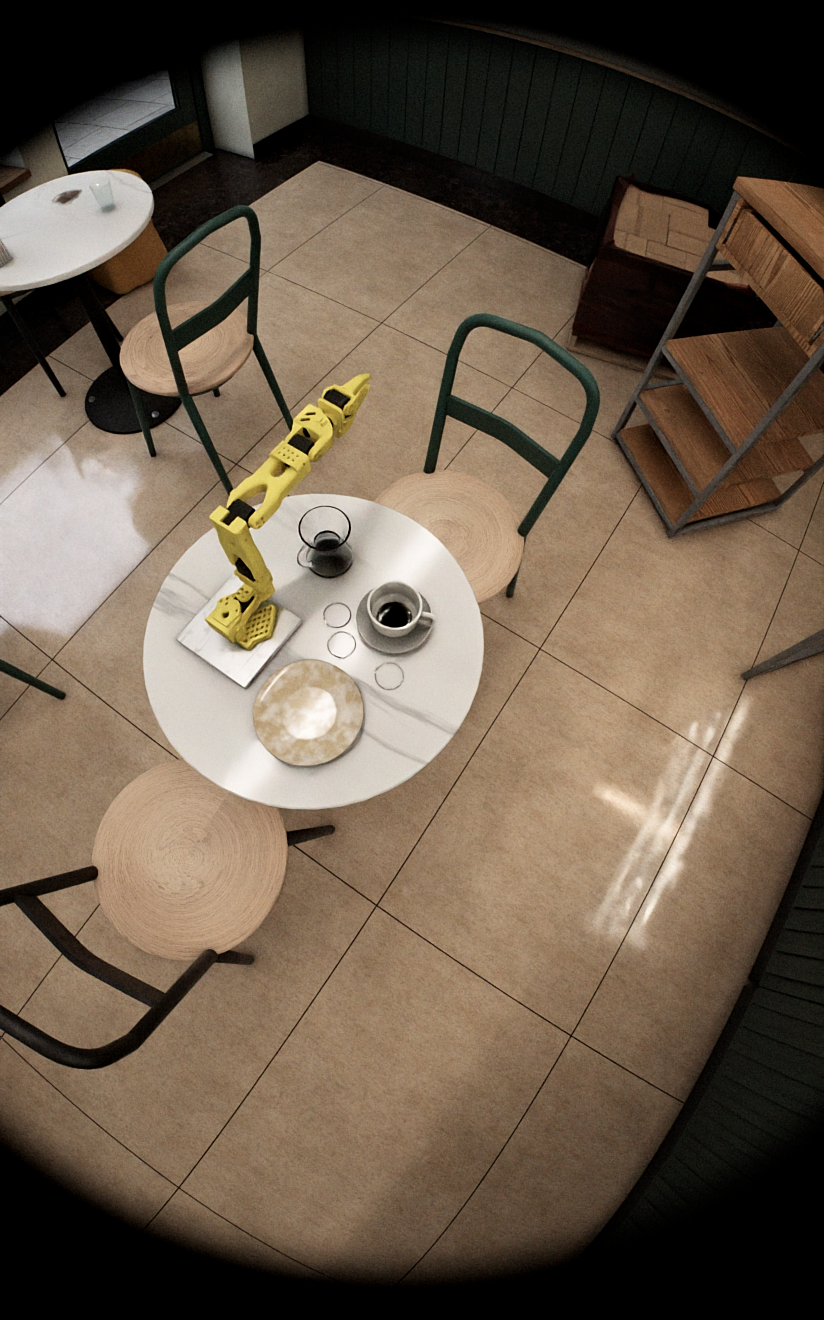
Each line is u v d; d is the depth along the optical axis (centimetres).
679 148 200.2
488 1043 137.0
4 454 194.8
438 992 141.0
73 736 160.2
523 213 257.1
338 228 246.4
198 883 106.3
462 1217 121.0
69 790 154.7
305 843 152.9
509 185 257.1
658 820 158.6
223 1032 135.2
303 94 262.9
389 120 257.7
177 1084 130.0
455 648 97.5
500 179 256.9
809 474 177.9
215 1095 129.6
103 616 173.7
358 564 102.5
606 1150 127.7
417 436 203.1
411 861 152.4
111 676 167.0
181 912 104.2
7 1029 59.6
